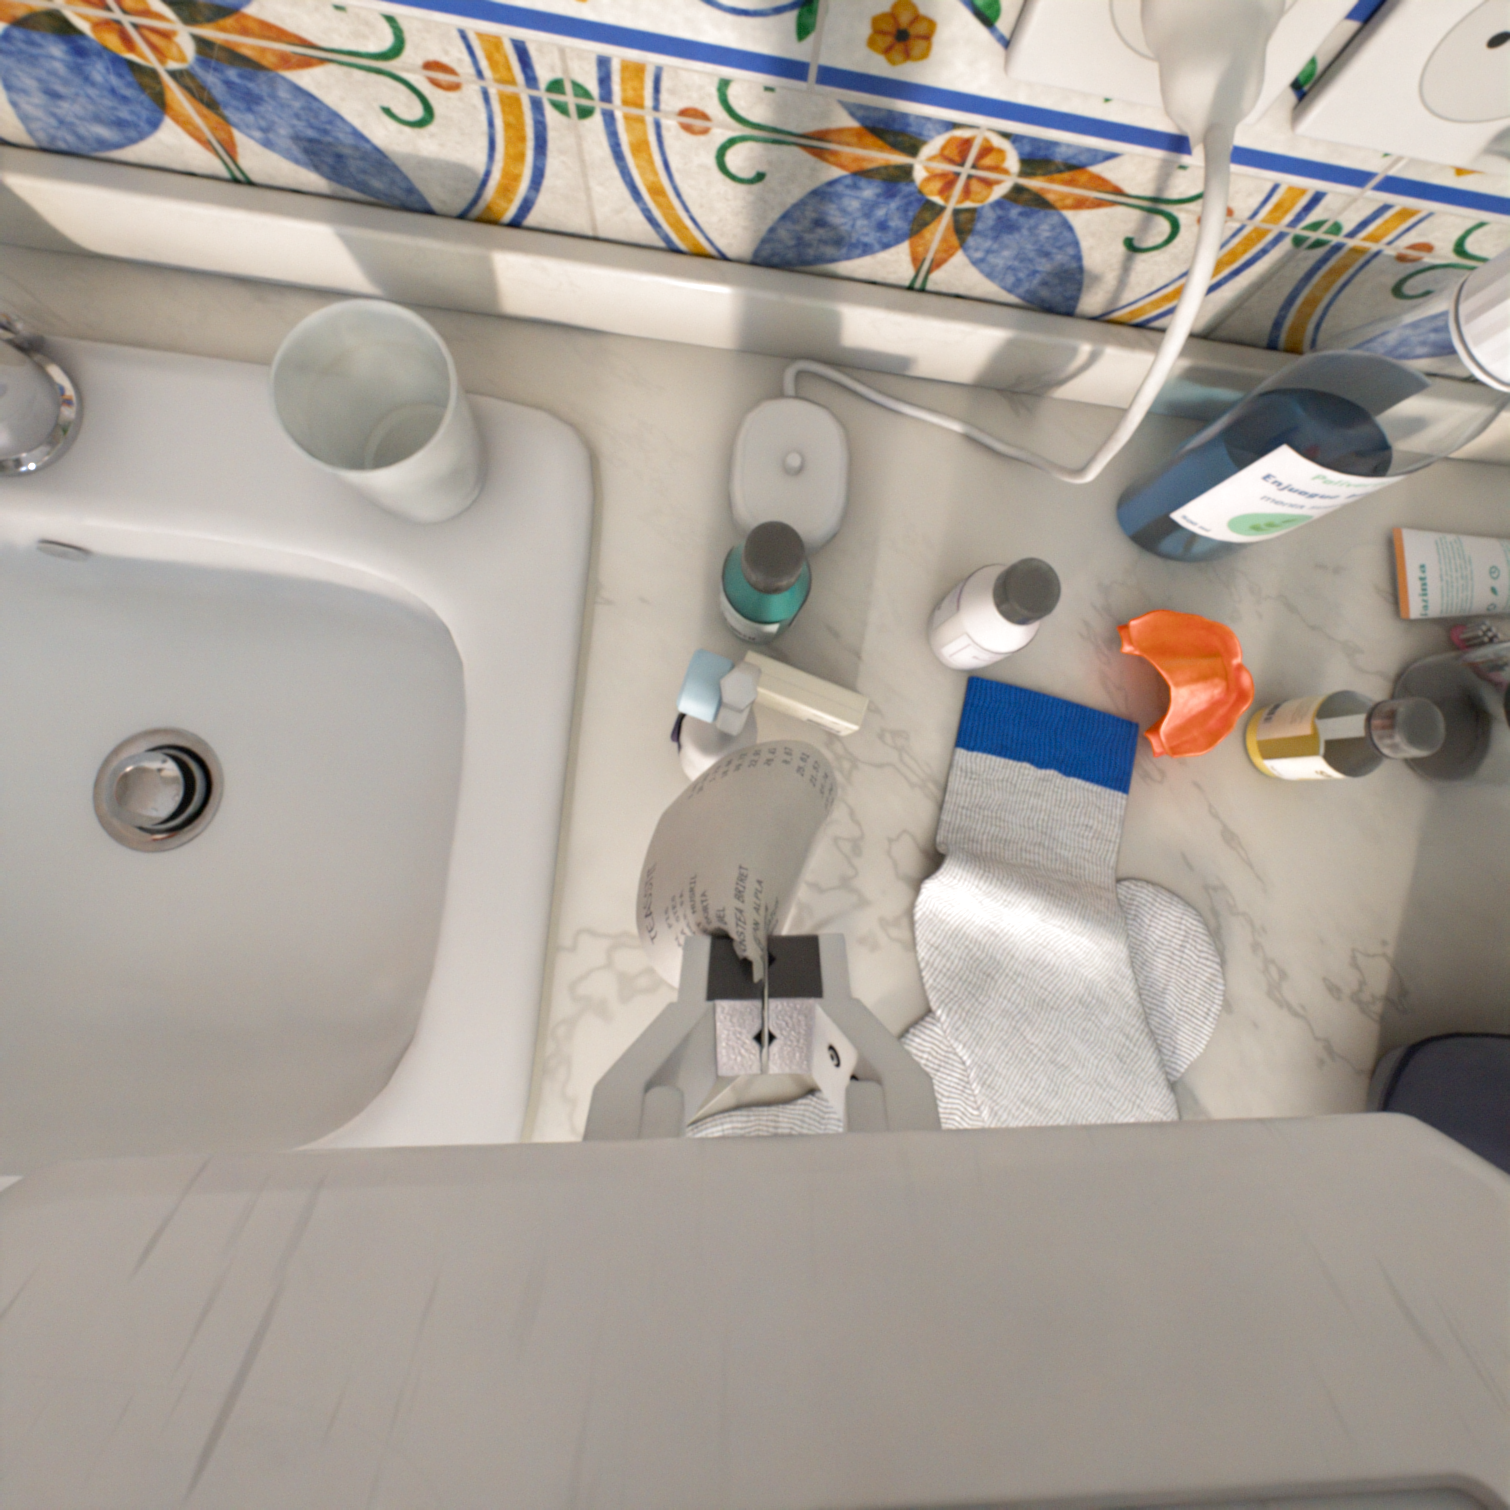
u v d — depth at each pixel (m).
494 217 0.346
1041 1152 0.110
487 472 0.371
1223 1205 0.104
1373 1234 0.102
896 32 0.250
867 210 0.326
